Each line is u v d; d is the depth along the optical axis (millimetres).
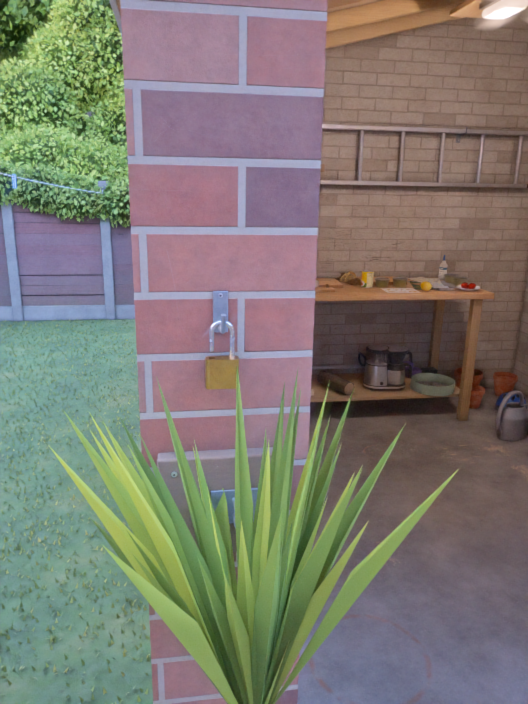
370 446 3411
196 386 710
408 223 3996
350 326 4146
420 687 1773
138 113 614
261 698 640
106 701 1710
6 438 3436
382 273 4070
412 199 3952
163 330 684
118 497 623
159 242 655
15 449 3298
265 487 662
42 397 4095
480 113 3857
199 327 690
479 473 3112
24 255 6123
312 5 610
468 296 3520
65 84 7010
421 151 3869
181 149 631
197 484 723
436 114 3815
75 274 6258
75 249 6185
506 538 2538
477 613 2087
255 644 587
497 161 3968
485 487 2967
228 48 609
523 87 3852
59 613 2055
